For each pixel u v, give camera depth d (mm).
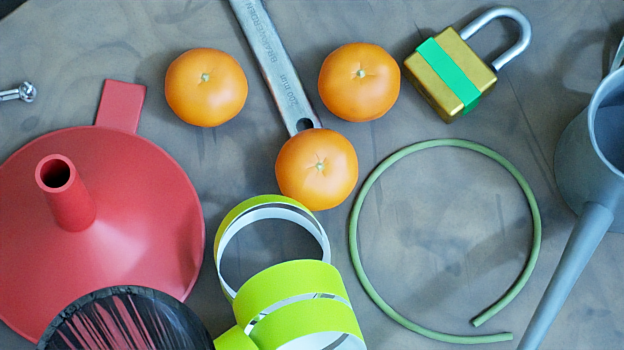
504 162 1050
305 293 955
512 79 1071
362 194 1043
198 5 1083
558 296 941
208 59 1034
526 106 1065
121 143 1034
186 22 1079
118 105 1059
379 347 1021
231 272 1033
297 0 1084
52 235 969
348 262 1036
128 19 1080
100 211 969
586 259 972
